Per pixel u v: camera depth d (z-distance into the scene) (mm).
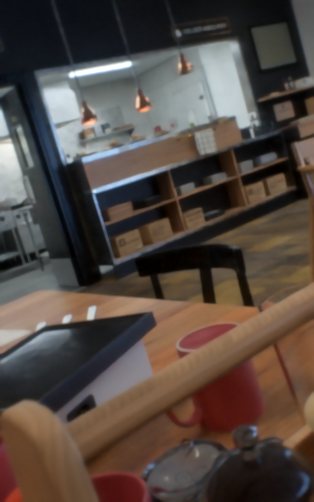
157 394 230
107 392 686
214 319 1015
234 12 7038
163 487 496
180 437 636
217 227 6323
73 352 708
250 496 262
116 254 5626
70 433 210
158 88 10918
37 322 1412
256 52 7181
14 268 9028
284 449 283
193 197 6434
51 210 5687
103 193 5780
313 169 2998
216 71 9925
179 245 6015
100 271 5800
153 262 1876
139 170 5721
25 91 5437
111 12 6030
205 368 244
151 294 4558
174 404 235
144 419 225
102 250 5625
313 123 7012
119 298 1402
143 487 386
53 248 5956
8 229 8926
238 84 10205
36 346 788
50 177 5563
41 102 5529
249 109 7243
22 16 5461
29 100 5455
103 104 10899
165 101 10873
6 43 5358
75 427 213
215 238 6221
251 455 277
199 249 1772
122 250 5588
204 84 9866
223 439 605
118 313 1260
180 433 645
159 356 913
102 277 5810
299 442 375
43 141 5504
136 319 771
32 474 204
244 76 7133
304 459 282
